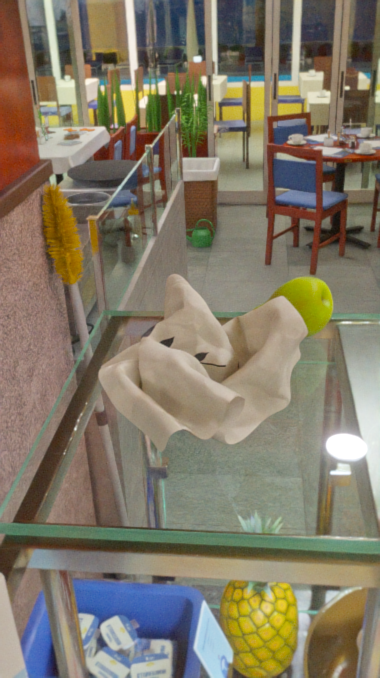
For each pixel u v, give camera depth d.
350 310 4.144
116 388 0.600
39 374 1.560
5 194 1.316
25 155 1.474
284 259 4.971
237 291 4.472
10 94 1.383
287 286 0.739
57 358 1.694
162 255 2.758
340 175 5.061
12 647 0.208
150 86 6.206
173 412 0.609
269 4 5.498
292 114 5.568
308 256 5.008
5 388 1.355
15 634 0.207
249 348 0.663
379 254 4.990
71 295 1.656
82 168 3.226
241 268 4.841
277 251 5.129
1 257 1.324
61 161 4.965
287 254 5.062
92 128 5.999
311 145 5.014
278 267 4.832
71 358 1.818
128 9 9.846
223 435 0.581
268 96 5.837
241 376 0.600
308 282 0.728
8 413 1.373
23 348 1.453
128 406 0.590
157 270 2.635
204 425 0.591
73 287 1.644
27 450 1.488
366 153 4.625
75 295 1.654
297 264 4.871
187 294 0.648
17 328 1.416
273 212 4.731
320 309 0.723
